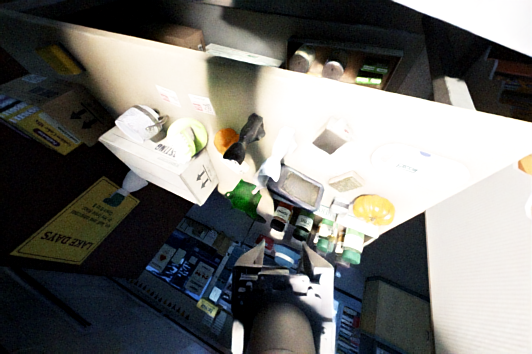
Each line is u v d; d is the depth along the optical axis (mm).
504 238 355
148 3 832
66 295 3704
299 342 128
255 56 795
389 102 239
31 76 633
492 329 322
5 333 2278
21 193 905
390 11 683
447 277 443
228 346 5302
